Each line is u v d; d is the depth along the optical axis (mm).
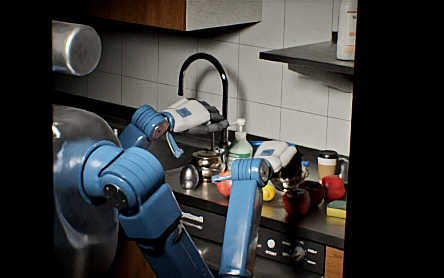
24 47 1178
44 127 1218
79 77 4571
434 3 2097
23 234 1222
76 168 2478
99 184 2472
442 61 2118
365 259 2306
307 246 3169
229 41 4007
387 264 2272
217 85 4078
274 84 3902
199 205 3402
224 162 3763
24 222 1220
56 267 2408
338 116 3742
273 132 3939
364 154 2266
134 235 2511
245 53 3966
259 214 2859
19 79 1180
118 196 2447
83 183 2494
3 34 1154
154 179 2462
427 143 2155
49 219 1247
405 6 2148
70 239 2448
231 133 4050
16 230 1213
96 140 2517
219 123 3350
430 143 2150
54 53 2509
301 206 3219
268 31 3882
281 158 3002
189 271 2555
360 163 2276
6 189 1193
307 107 3822
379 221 2268
